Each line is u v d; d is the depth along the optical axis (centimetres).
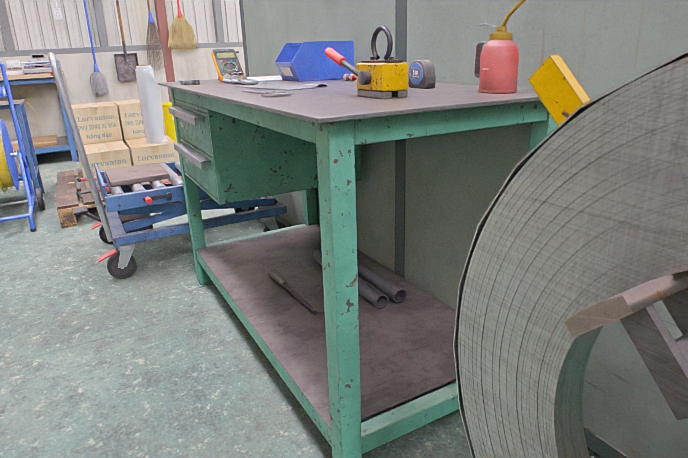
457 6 127.8
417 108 81.7
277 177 161.0
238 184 155.1
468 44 127.2
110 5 523.9
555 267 46.0
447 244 151.4
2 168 277.9
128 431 130.5
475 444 62.6
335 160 80.8
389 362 128.2
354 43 175.1
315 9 195.2
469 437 63.7
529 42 110.6
